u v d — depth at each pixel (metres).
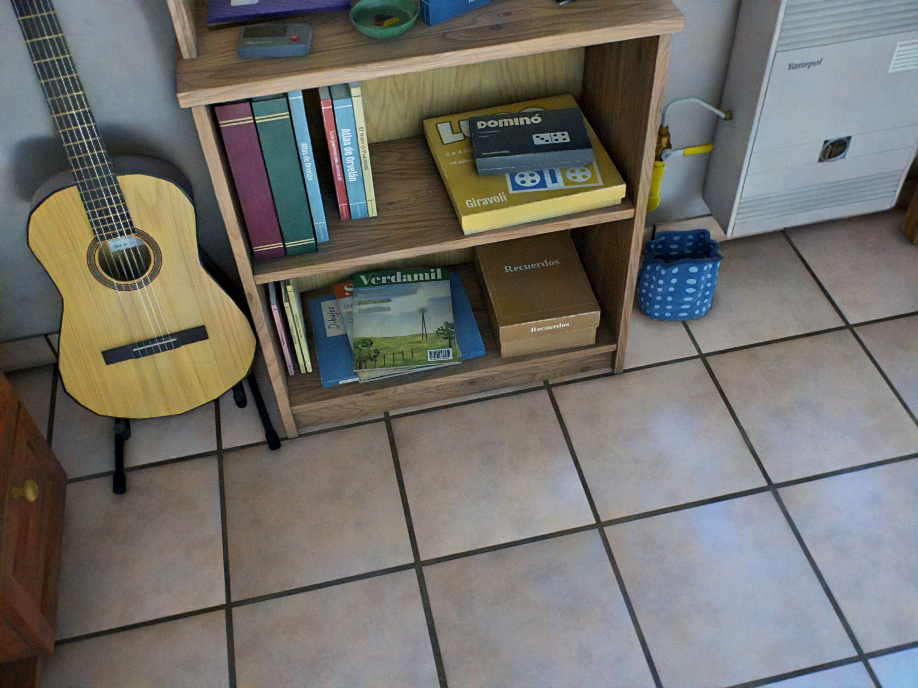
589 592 1.597
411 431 1.843
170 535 1.704
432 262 2.014
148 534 1.707
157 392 1.706
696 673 1.495
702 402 1.864
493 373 1.841
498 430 1.836
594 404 1.871
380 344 1.836
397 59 1.276
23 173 1.664
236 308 1.670
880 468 1.743
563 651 1.528
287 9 1.349
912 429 1.800
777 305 2.035
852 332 1.976
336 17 1.359
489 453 1.800
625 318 1.798
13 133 1.603
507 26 1.324
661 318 2.009
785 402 1.856
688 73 1.822
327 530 1.699
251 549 1.678
